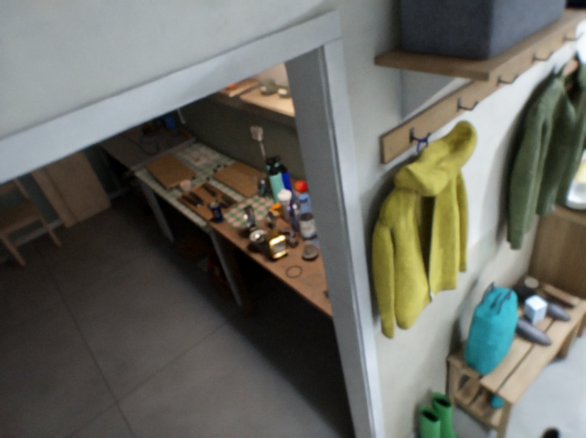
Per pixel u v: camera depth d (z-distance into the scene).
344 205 1.068
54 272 3.892
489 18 0.768
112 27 0.596
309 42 0.807
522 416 2.156
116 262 3.844
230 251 2.687
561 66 1.505
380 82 1.000
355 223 1.121
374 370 1.531
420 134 1.156
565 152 1.671
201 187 3.114
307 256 2.099
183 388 2.649
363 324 1.352
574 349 2.394
